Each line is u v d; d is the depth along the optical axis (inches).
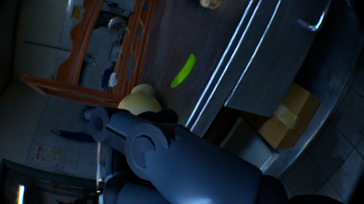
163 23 16.44
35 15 87.84
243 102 9.98
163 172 2.23
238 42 7.71
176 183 2.06
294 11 7.46
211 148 2.38
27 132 80.21
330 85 20.12
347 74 17.27
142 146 2.58
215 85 8.66
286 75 9.96
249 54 8.18
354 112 19.80
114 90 20.66
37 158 72.09
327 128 24.86
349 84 21.38
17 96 95.26
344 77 17.78
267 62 8.87
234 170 2.01
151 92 13.25
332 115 24.31
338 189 18.89
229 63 8.16
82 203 132.24
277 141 21.46
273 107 11.31
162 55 14.74
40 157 73.81
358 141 17.91
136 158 2.60
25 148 71.51
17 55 96.33
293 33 8.28
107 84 120.44
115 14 105.65
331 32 19.86
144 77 18.06
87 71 126.84
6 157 58.63
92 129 3.46
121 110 3.72
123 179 2.80
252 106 10.45
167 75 12.99
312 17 8.00
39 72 111.84
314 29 6.93
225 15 8.15
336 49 19.15
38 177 67.32
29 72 108.02
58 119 103.17
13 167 58.77
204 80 8.84
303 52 9.36
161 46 15.45
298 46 8.94
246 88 9.43
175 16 14.06
